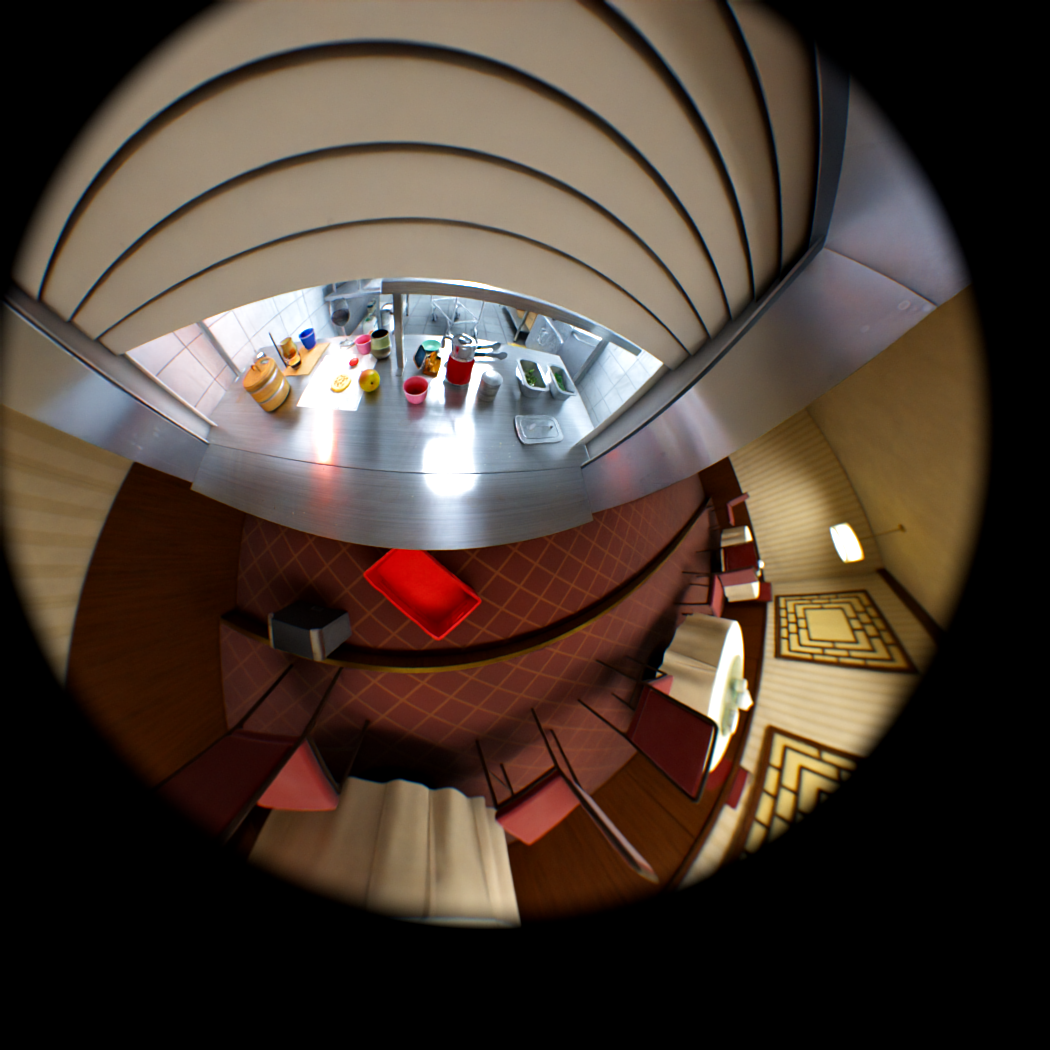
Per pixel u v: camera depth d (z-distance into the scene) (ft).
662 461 0.940
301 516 0.869
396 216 0.253
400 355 1.830
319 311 3.109
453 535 1.233
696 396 0.687
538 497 1.576
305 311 2.542
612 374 5.384
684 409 0.783
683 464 0.765
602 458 1.564
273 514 0.739
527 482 1.634
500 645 2.215
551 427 2.000
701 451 0.642
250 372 0.850
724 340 0.491
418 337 2.396
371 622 1.886
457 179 0.193
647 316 0.603
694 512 5.928
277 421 1.157
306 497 0.970
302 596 1.529
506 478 1.607
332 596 1.896
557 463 1.842
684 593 2.718
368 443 1.439
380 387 1.785
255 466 0.827
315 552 2.313
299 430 1.232
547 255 0.433
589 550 4.070
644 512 5.187
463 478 1.512
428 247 0.380
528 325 8.291
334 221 0.193
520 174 0.186
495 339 8.329
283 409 1.248
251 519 1.764
